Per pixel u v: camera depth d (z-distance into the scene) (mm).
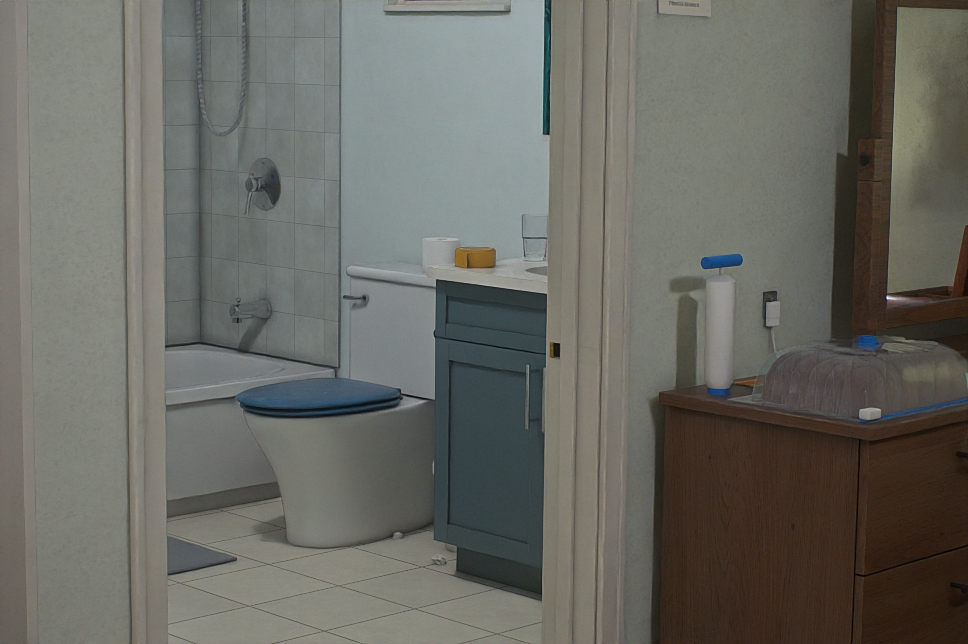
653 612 3765
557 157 3618
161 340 2916
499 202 6103
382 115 6444
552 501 3700
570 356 3621
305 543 5970
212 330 7161
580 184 3583
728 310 3610
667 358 3717
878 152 3892
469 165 6182
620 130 3543
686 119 3684
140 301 2879
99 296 2853
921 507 3498
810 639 3488
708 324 3624
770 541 3533
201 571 5693
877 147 3888
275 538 6080
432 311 6051
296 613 5289
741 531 3577
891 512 3436
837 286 4056
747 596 3580
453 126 6217
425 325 6079
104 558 2905
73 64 2784
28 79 2737
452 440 5575
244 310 6846
